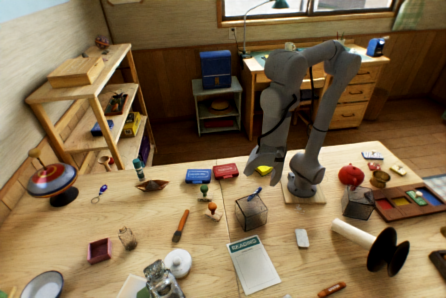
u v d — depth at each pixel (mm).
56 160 1141
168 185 921
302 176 827
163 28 2158
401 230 724
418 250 671
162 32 2177
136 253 699
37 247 725
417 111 2750
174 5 2057
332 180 907
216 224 771
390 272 581
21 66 980
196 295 602
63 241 739
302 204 821
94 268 667
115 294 610
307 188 830
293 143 2346
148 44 2225
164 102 2607
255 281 621
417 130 2440
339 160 998
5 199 825
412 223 741
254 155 621
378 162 927
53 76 1026
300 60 454
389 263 552
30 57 1041
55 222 798
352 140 2347
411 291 587
